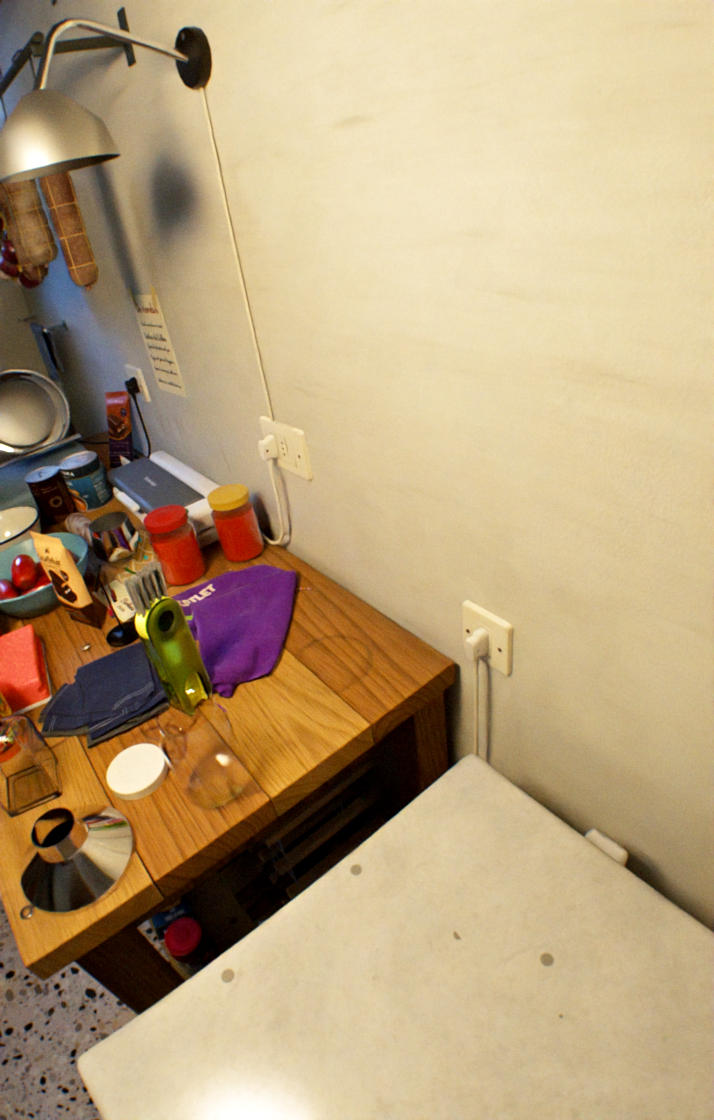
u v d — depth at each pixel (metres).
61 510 1.274
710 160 0.311
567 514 0.528
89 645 0.902
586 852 0.569
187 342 1.030
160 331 1.105
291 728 0.721
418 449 0.655
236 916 1.217
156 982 0.662
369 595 0.912
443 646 0.804
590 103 0.348
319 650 0.831
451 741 0.914
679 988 0.448
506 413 0.532
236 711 0.756
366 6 0.435
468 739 0.867
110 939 0.586
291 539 1.057
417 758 0.846
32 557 1.098
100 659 0.842
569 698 0.641
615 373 0.429
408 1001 0.479
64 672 0.864
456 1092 0.413
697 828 0.565
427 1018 0.465
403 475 0.699
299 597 0.941
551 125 0.376
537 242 0.429
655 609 0.496
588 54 0.332
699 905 0.610
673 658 0.503
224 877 1.297
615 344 0.419
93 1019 1.175
